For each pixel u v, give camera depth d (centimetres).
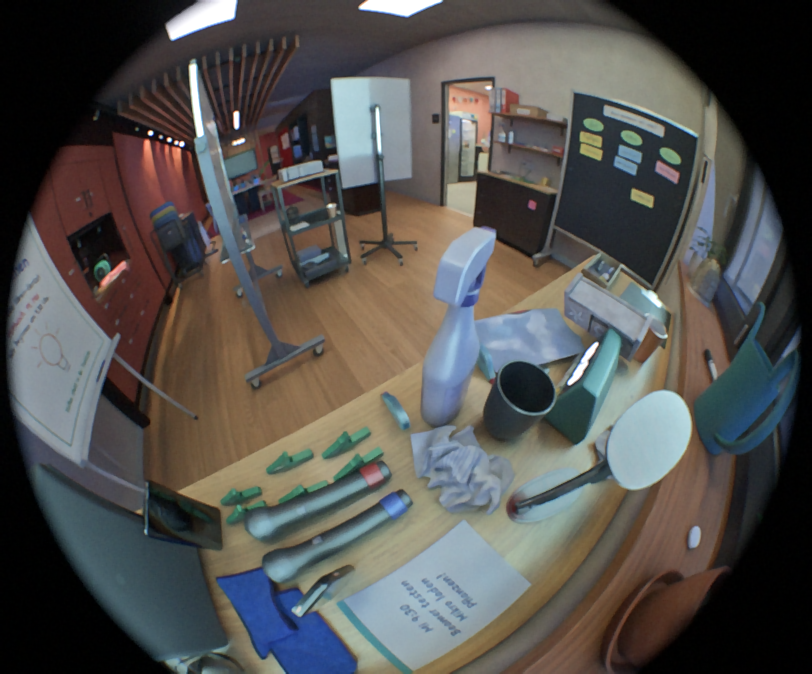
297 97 394.4
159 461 93.8
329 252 227.5
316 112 261.6
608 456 11.3
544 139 169.0
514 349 46.2
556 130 150.9
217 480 29.2
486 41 116.1
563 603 13.9
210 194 62.5
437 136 281.2
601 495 25.4
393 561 23.5
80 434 25.3
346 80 110.9
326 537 23.0
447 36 137.1
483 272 25.4
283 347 132.7
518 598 17.8
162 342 171.2
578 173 144.2
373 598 19.5
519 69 124.6
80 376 33.5
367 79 116.1
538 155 187.6
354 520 25.1
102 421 63.8
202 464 99.2
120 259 117.1
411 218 318.8
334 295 197.0
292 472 31.8
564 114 130.9
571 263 226.7
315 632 14.3
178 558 14.2
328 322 174.7
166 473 89.8
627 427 12.3
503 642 13.1
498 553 23.1
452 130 400.5
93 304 68.8
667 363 40.8
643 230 118.3
